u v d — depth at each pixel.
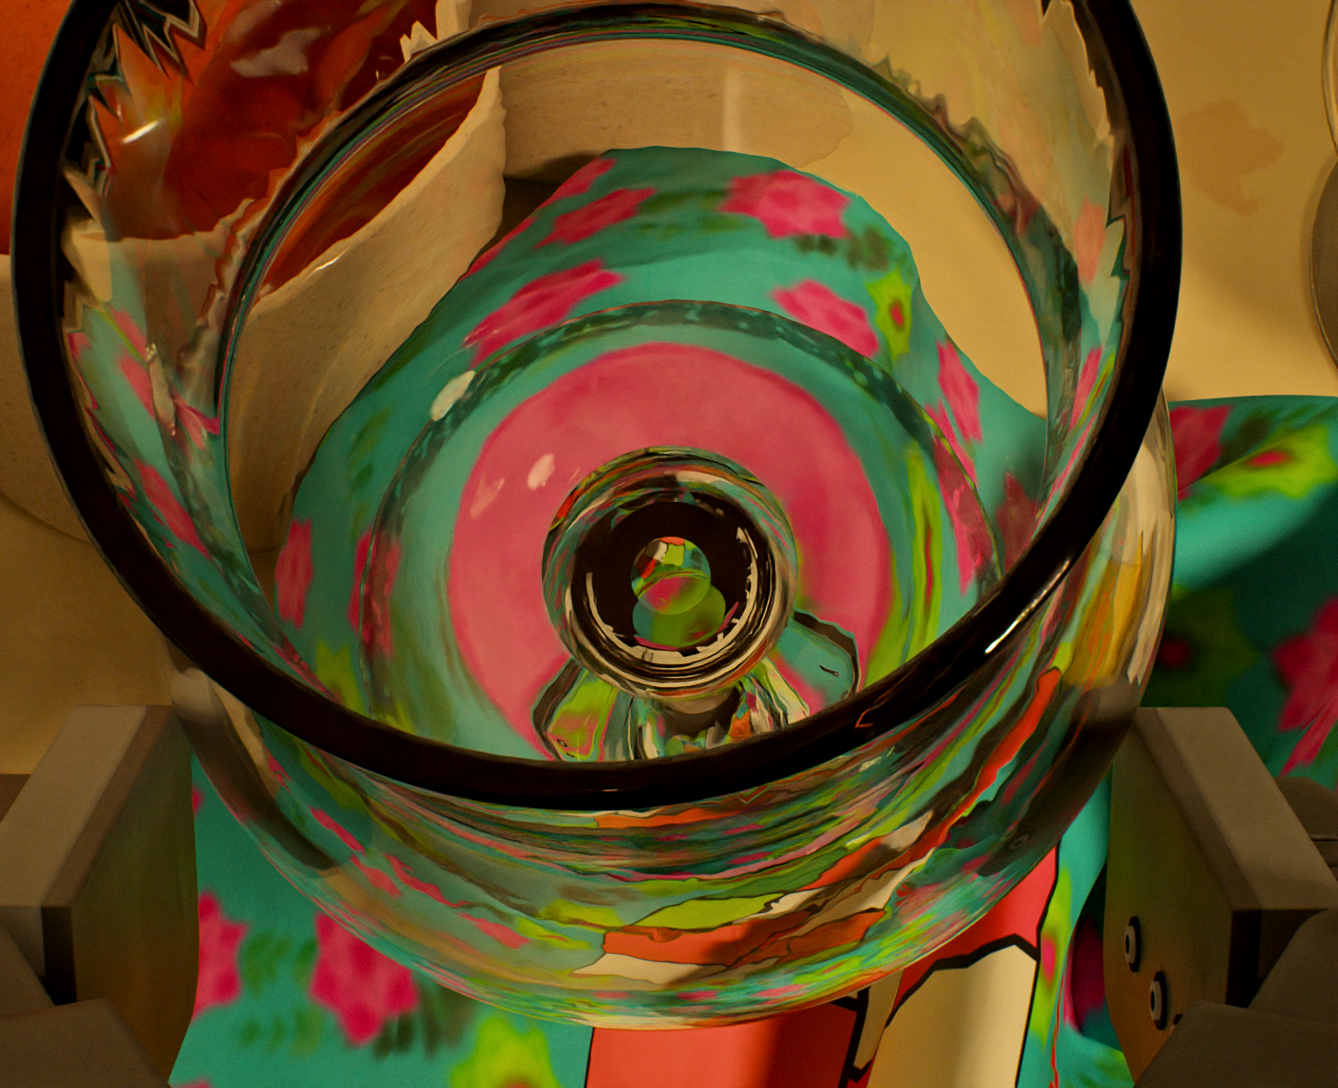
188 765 0.177
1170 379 0.364
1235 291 0.370
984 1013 0.280
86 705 0.172
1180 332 0.368
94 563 0.357
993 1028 0.278
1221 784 0.159
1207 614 0.314
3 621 0.353
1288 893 0.143
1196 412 0.342
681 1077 0.309
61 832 0.150
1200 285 0.371
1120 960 0.174
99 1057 0.110
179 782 0.173
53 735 0.346
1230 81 0.386
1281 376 0.364
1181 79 0.386
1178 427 0.344
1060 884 0.290
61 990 0.141
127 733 0.167
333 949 0.300
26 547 0.358
